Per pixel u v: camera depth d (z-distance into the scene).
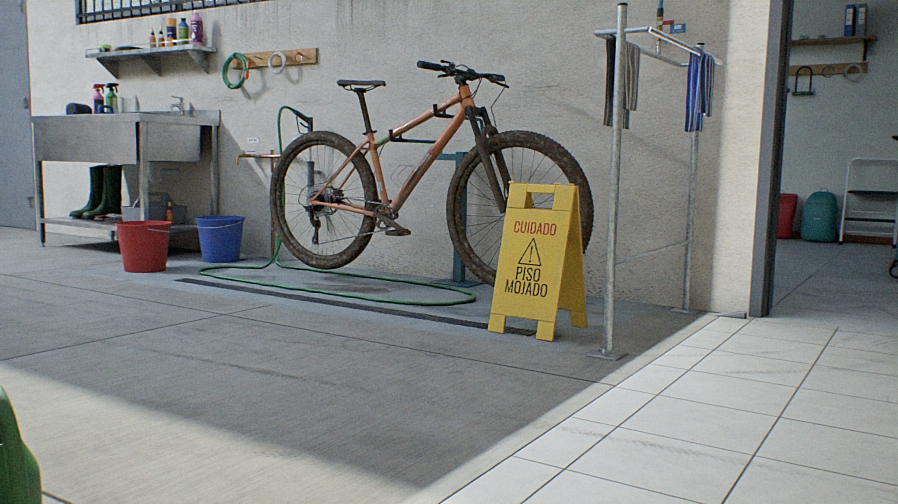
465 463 1.714
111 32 5.678
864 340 2.997
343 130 4.583
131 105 5.631
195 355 2.583
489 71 4.021
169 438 1.830
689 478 1.657
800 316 3.445
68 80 6.020
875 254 5.908
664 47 3.524
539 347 2.774
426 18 4.199
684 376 2.444
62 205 6.222
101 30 5.739
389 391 2.229
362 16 4.430
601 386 2.319
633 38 3.597
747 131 3.365
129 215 4.967
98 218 5.216
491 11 3.982
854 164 6.729
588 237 3.285
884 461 1.774
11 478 1.177
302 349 2.690
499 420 2.000
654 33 2.550
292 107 4.785
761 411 2.114
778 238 6.936
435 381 2.337
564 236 2.884
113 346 2.681
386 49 4.361
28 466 1.261
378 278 4.219
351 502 1.511
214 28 5.092
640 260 3.678
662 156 3.576
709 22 3.409
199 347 2.690
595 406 2.129
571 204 2.889
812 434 1.942
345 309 3.382
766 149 3.319
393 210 3.811
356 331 2.981
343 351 2.673
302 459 1.719
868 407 2.167
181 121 4.878
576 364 2.563
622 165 3.682
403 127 3.731
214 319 3.147
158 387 2.224
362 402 2.125
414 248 4.384
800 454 1.806
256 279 4.142
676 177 3.550
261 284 3.951
